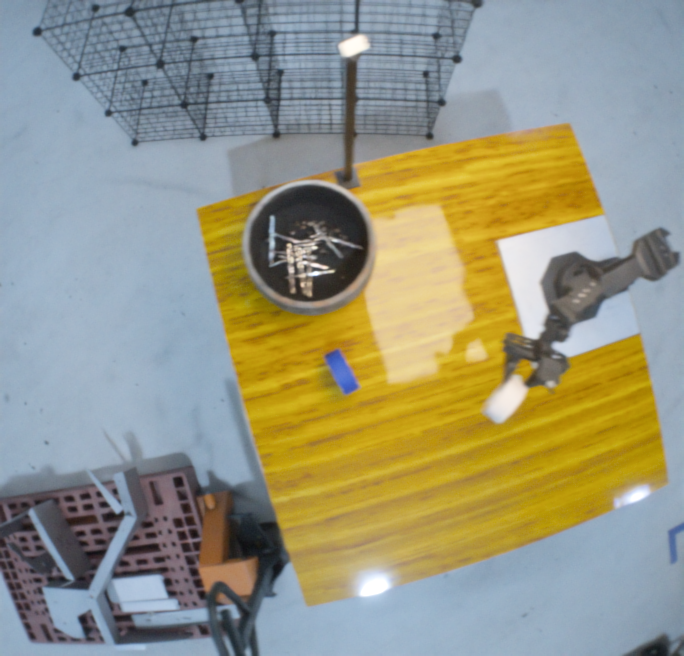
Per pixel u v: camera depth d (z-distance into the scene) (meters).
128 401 2.366
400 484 1.457
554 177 1.531
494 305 1.498
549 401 1.474
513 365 1.060
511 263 1.492
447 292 1.501
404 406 1.475
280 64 2.505
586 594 2.274
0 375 2.377
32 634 2.136
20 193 2.458
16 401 2.366
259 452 1.466
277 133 2.432
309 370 1.484
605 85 2.500
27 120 2.496
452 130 2.471
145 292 2.409
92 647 2.252
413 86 2.492
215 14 2.538
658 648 2.175
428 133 2.432
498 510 1.448
